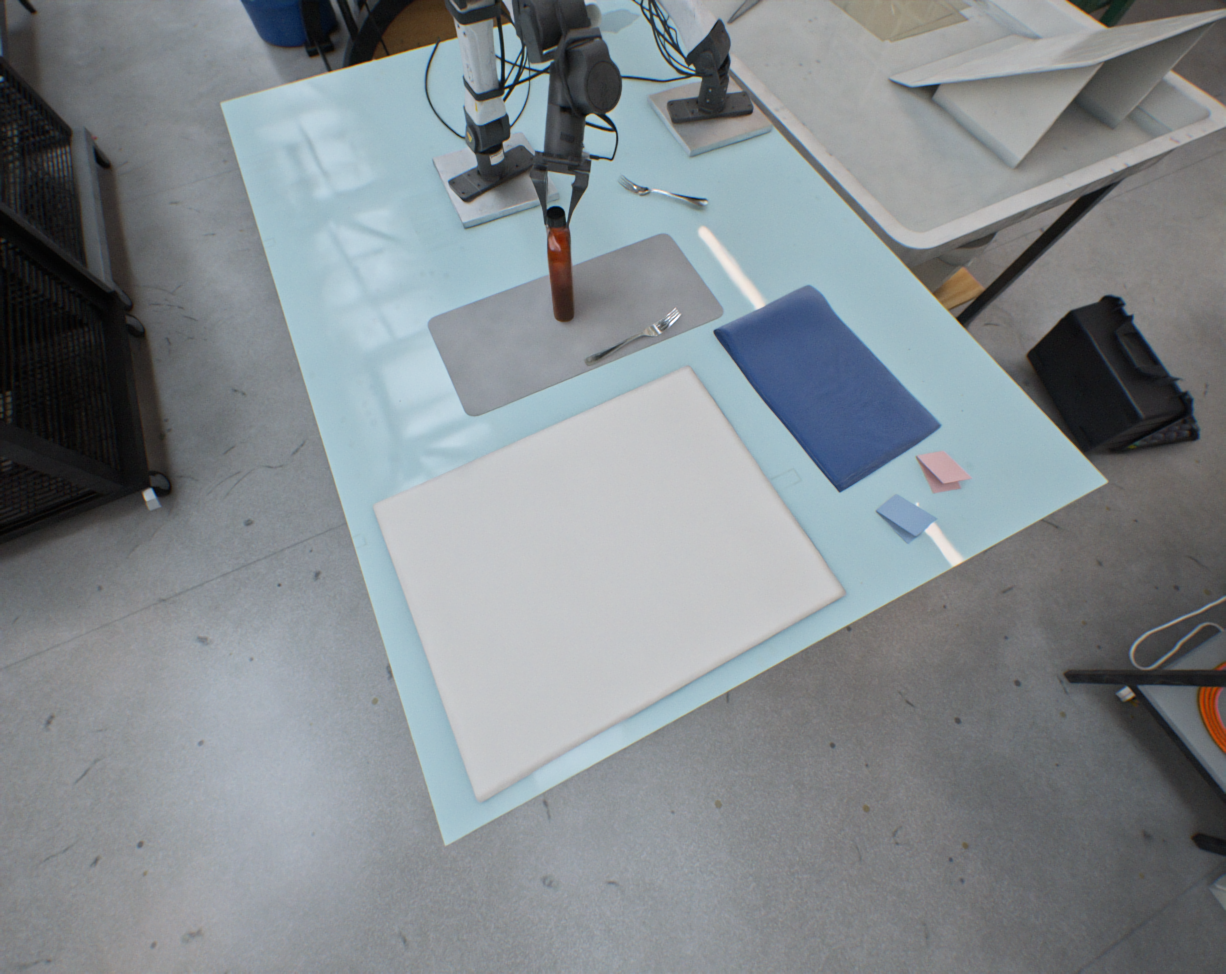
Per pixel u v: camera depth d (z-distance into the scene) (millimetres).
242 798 1418
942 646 1568
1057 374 1794
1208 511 1735
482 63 849
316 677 1539
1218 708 1301
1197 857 1359
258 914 1318
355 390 912
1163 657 1549
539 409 895
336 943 1294
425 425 884
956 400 900
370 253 1038
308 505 1753
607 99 629
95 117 2558
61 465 1427
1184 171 2382
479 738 688
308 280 1011
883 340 951
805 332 949
